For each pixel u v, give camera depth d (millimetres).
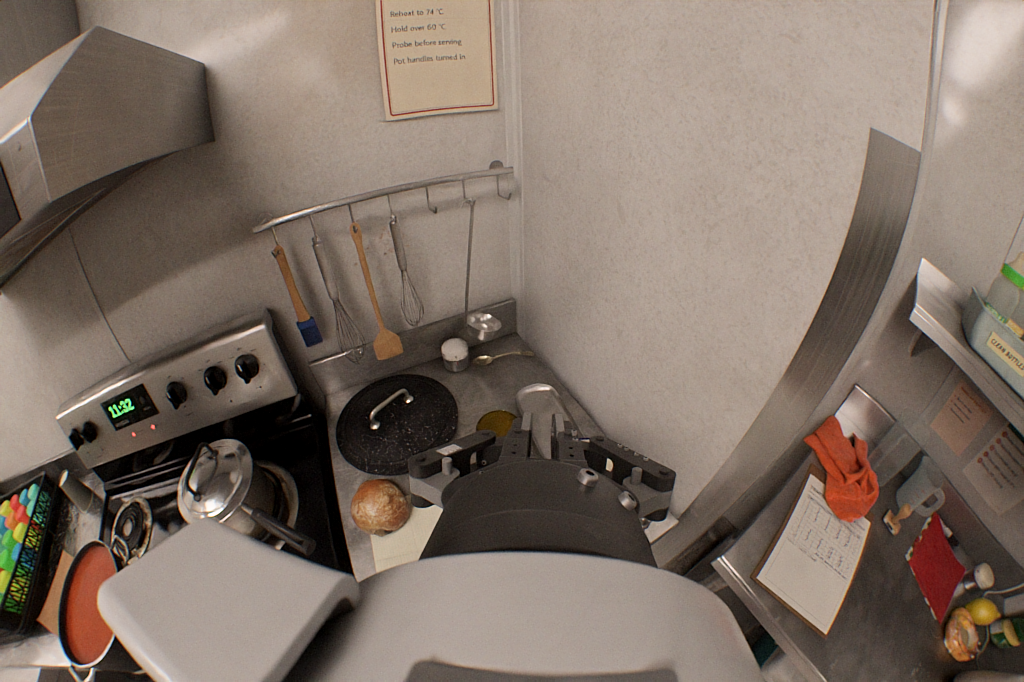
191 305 486
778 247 261
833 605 278
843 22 92
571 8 352
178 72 202
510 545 64
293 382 598
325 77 410
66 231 226
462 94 528
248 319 523
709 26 212
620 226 463
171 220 390
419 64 463
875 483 402
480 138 599
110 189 269
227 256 487
